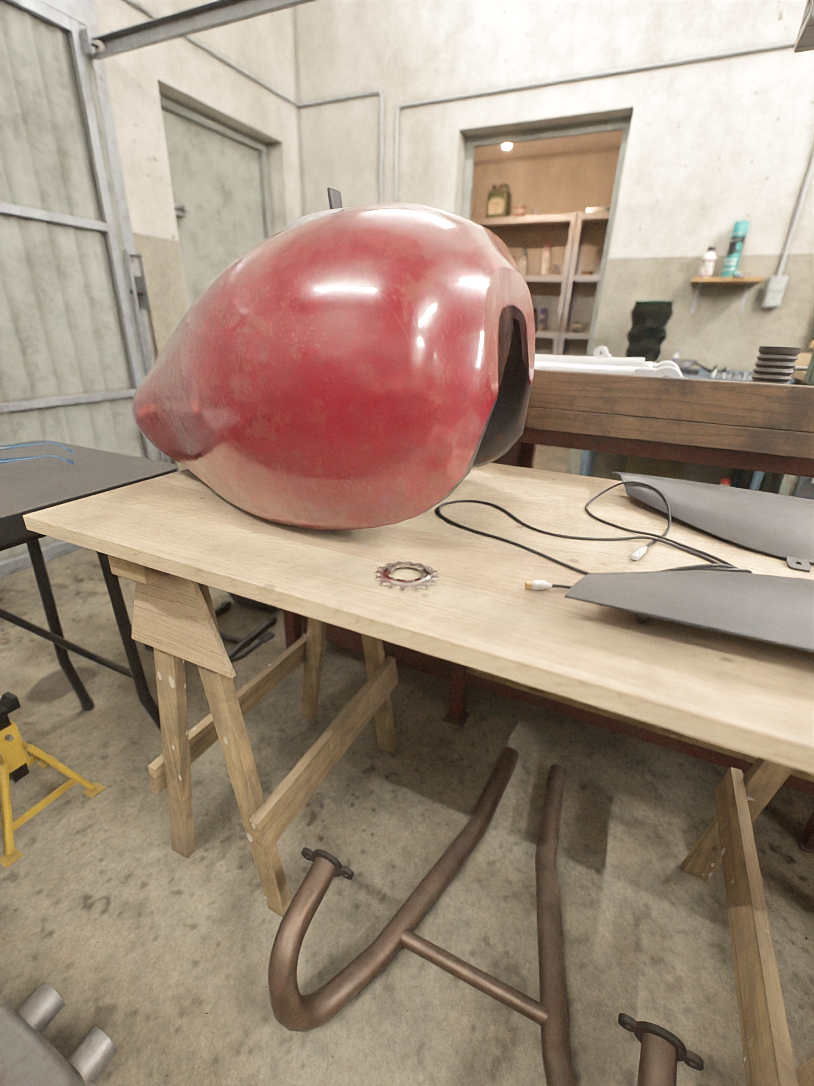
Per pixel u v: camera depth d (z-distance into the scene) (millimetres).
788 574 566
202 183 2756
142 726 1348
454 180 2838
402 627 445
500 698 1491
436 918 932
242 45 2631
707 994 836
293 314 477
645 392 871
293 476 547
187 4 2324
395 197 2991
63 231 2056
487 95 2629
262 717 1391
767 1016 600
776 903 974
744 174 2309
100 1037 713
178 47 2326
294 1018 729
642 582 447
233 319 514
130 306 2363
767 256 2376
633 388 877
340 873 824
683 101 2312
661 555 604
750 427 824
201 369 558
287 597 496
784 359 821
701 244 2465
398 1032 780
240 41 2615
